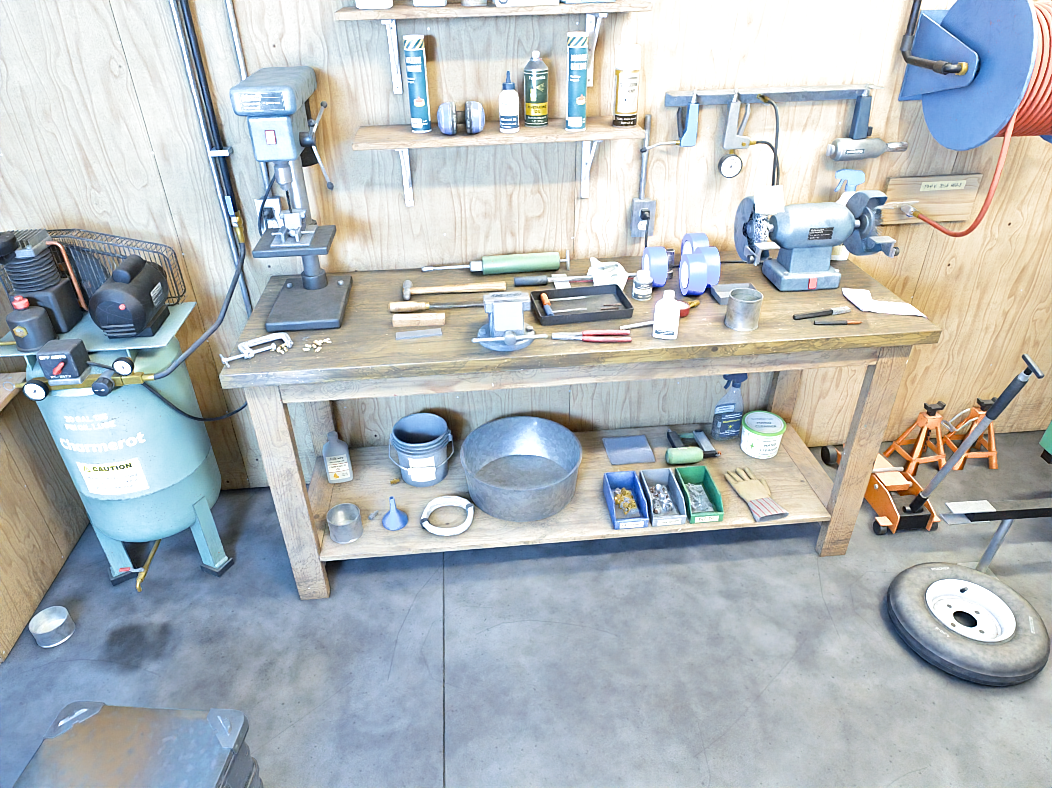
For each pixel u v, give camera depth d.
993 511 2.040
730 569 2.275
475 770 1.735
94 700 1.921
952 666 1.887
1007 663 1.850
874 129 2.146
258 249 1.788
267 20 1.847
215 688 1.945
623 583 2.234
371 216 2.149
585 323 1.891
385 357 1.755
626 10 1.732
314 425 2.466
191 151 2.003
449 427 2.595
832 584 2.213
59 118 1.927
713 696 1.892
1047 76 1.714
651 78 2.009
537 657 2.008
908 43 1.978
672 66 1.997
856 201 2.009
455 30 1.899
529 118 1.928
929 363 2.636
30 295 1.845
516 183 2.135
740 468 2.427
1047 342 2.634
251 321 1.944
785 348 1.803
